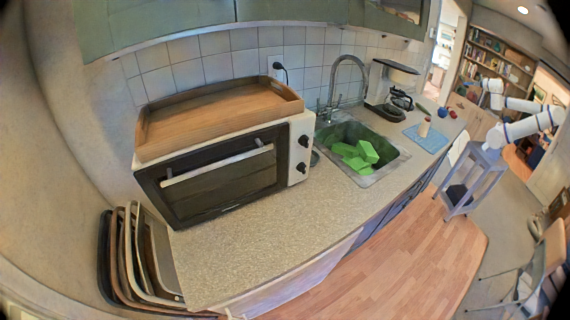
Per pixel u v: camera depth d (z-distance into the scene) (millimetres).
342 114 1002
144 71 492
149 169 332
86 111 441
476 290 762
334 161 709
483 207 1383
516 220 1083
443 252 1139
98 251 431
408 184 609
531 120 452
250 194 536
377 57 958
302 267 490
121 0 180
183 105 520
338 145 955
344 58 680
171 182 327
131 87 496
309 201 577
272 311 987
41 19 154
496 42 1083
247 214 545
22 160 195
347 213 537
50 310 116
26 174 206
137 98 529
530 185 1315
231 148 407
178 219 454
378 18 445
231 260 436
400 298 947
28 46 164
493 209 1323
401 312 864
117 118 528
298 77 807
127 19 205
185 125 427
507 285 613
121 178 656
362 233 903
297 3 333
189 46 523
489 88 761
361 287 1069
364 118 979
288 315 964
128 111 540
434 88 4774
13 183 149
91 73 389
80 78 372
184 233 488
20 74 162
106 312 304
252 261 435
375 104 1018
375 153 830
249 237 488
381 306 935
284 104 434
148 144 327
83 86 392
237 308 498
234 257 442
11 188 139
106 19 181
